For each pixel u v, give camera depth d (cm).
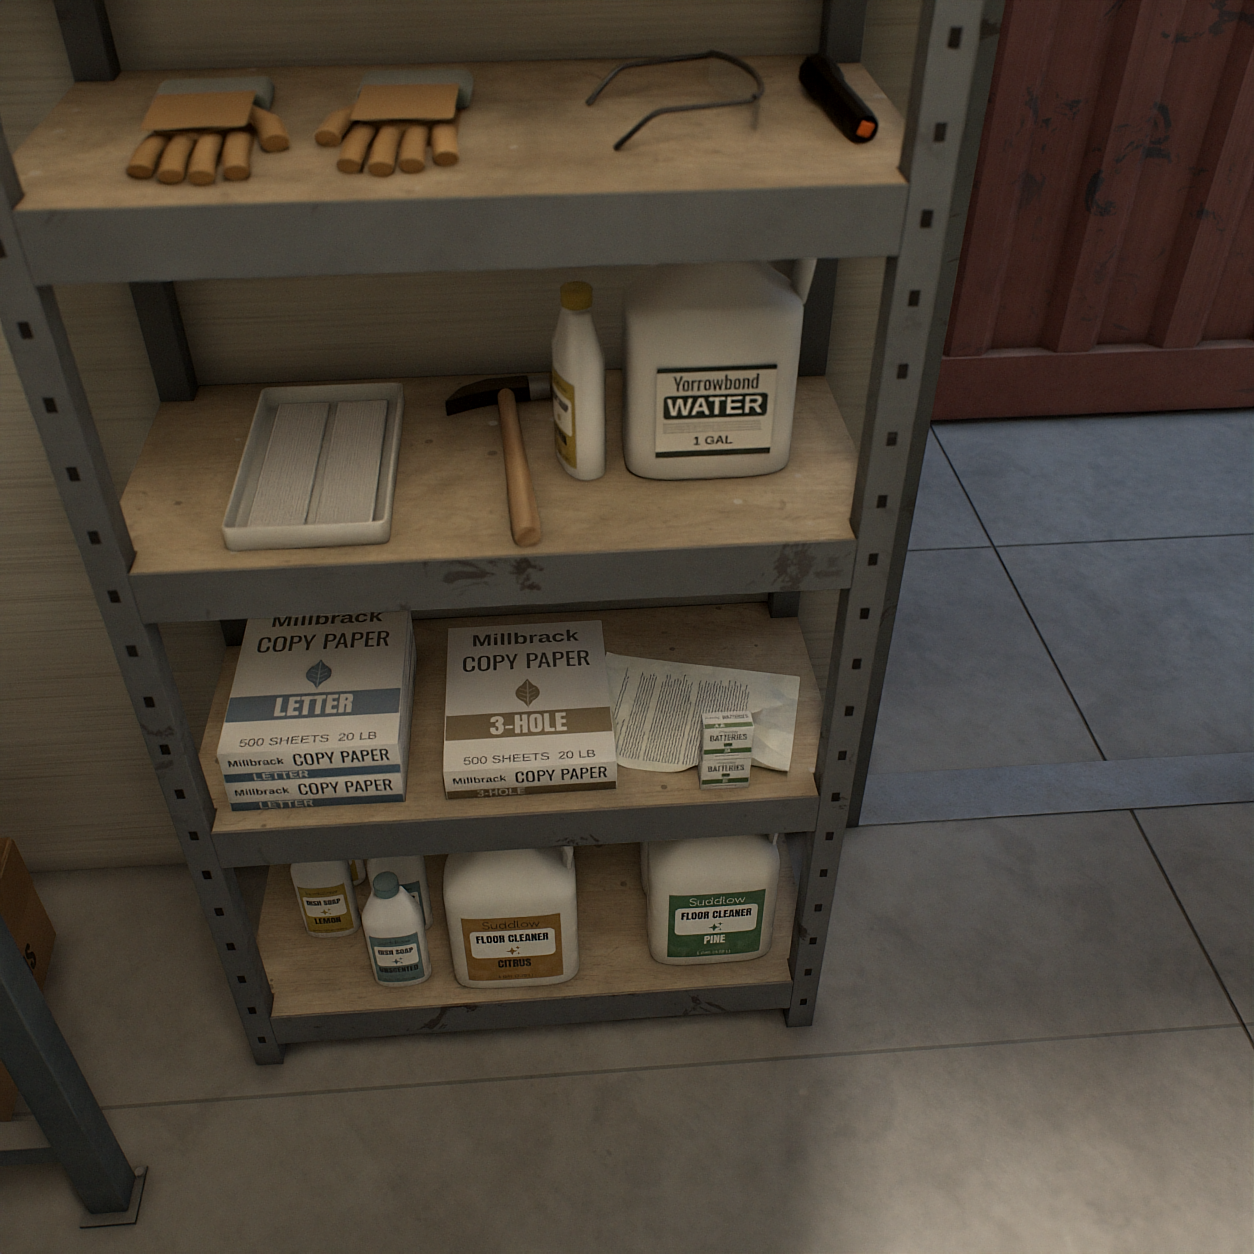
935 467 313.4
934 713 244.6
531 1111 180.6
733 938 181.9
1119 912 207.7
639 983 183.3
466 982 181.7
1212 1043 189.0
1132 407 329.4
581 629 175.3
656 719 168.7
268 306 152.7
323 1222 168.4
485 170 110.8
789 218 109.3
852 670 144.4
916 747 237.4
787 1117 179.9
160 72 133.5
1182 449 319.8
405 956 178.2
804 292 132.3
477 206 106.5
